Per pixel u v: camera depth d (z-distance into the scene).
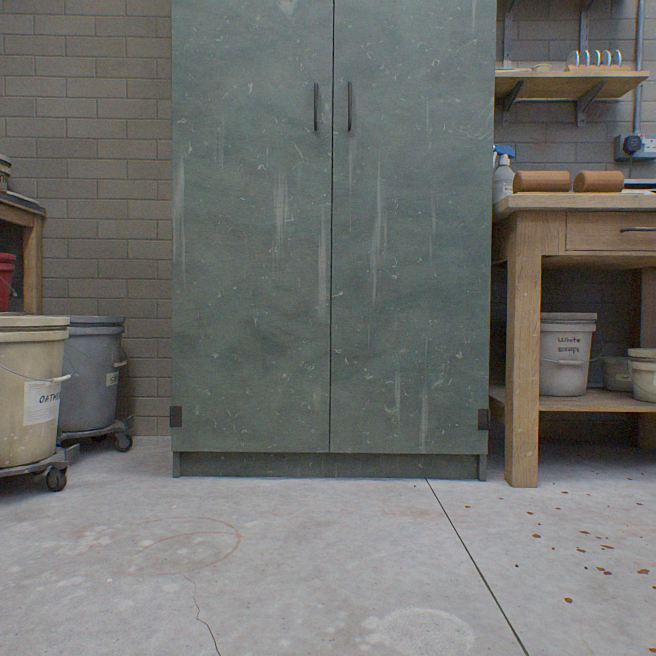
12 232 2.096
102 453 1.853
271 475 1.603
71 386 1.746
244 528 1.225
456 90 1.534
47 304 2.102
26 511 1.324
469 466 1.601
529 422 1.522
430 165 1.540
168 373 2.108
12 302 2.102
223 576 1.005
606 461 1.815
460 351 1.553
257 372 1.556
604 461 1.814
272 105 1.537
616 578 1.018
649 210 1.508
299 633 0.831
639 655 0.793
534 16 2.071
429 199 1.542
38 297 2.059
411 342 1.552
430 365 1.554
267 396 1.557
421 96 1.535
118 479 1.571
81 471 1.647
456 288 1.548
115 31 2.076
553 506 1.386
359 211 1.543
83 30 2.076
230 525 1.241
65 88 2.082
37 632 0.834
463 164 1.539
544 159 2.084
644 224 1.512
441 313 1.550
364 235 1.545
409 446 1.560
